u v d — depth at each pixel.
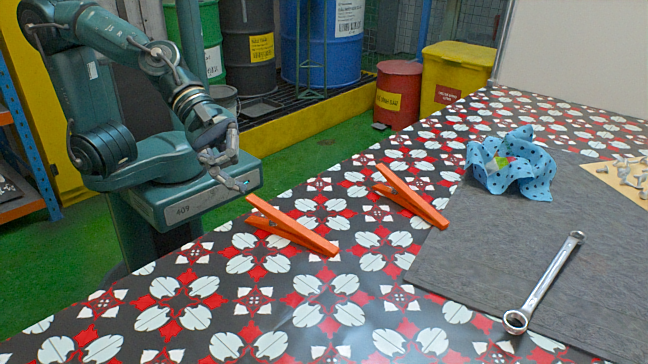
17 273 1.603
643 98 0.993
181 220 0.933
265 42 2.543
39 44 0.700
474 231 0.620
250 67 2.558
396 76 2.595
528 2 1.079
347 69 2.851
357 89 2.865
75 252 1.710
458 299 0.507
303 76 2.836
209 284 0.524
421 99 2.584
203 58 1.034
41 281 1.571
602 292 0.522
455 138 0.897
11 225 1.847
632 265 0.565
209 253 0.572
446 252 0.579
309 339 0.459
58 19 0.675
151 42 0.652
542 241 0.604
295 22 2.685
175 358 0.435
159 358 0.435
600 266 0.562
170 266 0.549
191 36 0.991
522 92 1.154
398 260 0.569
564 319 0.485
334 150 2.521
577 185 0.737
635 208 0.680
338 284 0.529
